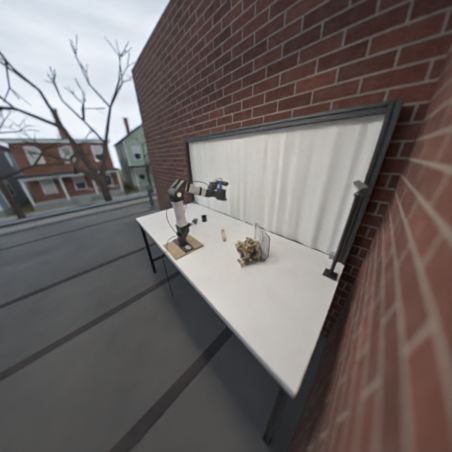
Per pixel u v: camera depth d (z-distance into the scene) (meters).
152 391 0.866
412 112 0.531
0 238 2.692
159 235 1.162
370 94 0.596
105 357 1.023
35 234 2.807
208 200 1.715
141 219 1.473
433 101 0.442
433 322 0.138
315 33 0.659
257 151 1.039
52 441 0.690
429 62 0.470
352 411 0.227
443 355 0.113
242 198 1.281
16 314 1.315
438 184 0.232
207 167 1.524
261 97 0.936
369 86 0.591
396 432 0.126
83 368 0.965
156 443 0.694
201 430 0.730
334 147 0.716
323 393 0.477
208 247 0.993
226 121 1.203
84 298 1.473
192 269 0.805
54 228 3.037
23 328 1.201
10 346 1.076
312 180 0.841
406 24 0.478
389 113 0.528
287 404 0.803
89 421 0.755
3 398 0.821
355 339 0.374
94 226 3.071
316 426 0.390
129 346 1.085
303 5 0.656
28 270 1.866
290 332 0.505
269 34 0.794
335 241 0.844
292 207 0.974
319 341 1.081
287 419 0.754
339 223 0.803
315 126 0.755
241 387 0.875
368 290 0.440
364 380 0.232
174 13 1.265
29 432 0.712
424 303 0.162
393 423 0.134
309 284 0.689
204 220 1.354
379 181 0.655
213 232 1.183
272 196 1.060
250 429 0.729
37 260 2.056
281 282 0.705
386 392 0.165
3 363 0.978
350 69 0.615
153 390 0.869
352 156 0.678
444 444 0.084
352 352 0.355
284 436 0.704
